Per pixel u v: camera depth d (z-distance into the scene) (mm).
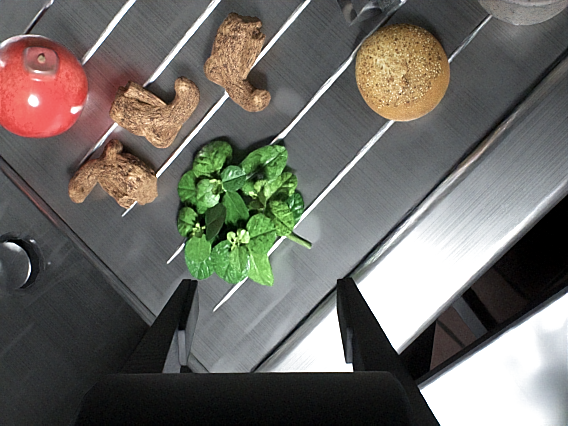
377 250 604
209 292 652
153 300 666
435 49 561
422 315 595
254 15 619
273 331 641
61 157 674
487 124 583
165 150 649
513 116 567
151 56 644
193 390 79
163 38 640
